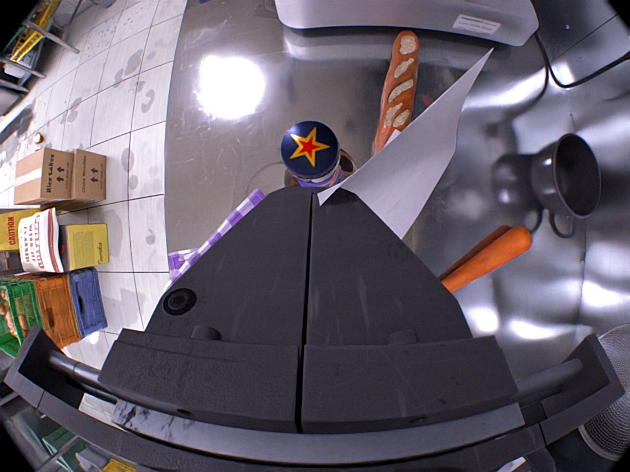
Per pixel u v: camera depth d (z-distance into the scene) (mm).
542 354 340
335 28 326
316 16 279
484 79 319
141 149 1229
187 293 57
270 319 53
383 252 71
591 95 245
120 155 1238
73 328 1024
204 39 335
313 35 328
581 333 316
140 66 1199
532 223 329
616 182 236
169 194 354
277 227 80
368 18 284
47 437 1035
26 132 1286
